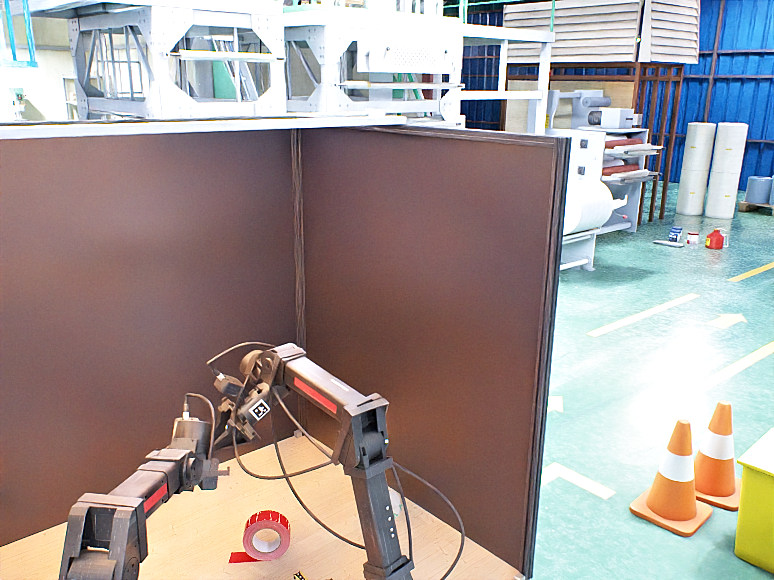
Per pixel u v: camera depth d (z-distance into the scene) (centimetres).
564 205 127.6
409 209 159.1
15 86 1184.4
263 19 528.1
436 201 152.1
